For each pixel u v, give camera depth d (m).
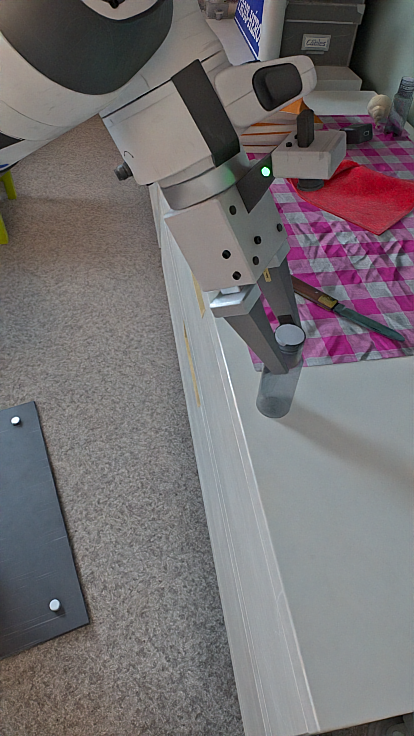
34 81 0.190
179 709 0.766
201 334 0.671
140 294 1.432
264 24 0.951
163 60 0.255
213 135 0.277
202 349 0.677
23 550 0.913
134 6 0.199
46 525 0.947
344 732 0.752
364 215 0.703
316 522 0.395
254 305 0.353
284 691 0.389
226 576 0.670
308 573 0.367
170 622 0.853
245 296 0.339
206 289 0.358
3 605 0.846
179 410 1.160
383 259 0.637
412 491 0.416
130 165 0.306
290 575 0.366
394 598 0.357
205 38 0.266
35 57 0.182
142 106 0.268
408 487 0.419
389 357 0.519
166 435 1.112
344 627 0.343
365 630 0.342
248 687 0.575
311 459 0.434
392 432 0.456
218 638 0.838
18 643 0.808
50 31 0.178
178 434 1.115
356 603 0.354
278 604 0.376
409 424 0.463
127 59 0.207
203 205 0.308
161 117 0.270
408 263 0.633
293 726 0.369
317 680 0.320
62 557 0.907
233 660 0.688
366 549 0.381
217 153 0.284
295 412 0.468
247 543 0.487
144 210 1.736
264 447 0.440
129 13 0.197
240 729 0.751
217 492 0.674
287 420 0.461
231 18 1.486
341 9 1.068
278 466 0.428
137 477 1.039
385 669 0.325
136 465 1.058
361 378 0.499
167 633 0.841
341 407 0.474
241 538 0.519
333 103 1.000
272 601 0.401
